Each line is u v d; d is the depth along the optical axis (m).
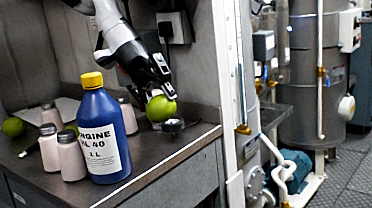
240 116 1.154
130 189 0.708
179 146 0.839
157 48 0.982
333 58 1.913
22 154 0.879
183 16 0.879
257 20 1.514
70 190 0.705
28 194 0.836
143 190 0.743
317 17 1.834
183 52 0.955
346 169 2.225
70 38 1.304
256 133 1.298
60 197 0.684
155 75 0.759
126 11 0.973
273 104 1.882
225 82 0.928
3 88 1.281
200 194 0.908
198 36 0.902
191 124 0.944
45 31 1.377
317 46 1.883
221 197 0.990
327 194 2.002
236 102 1.124
